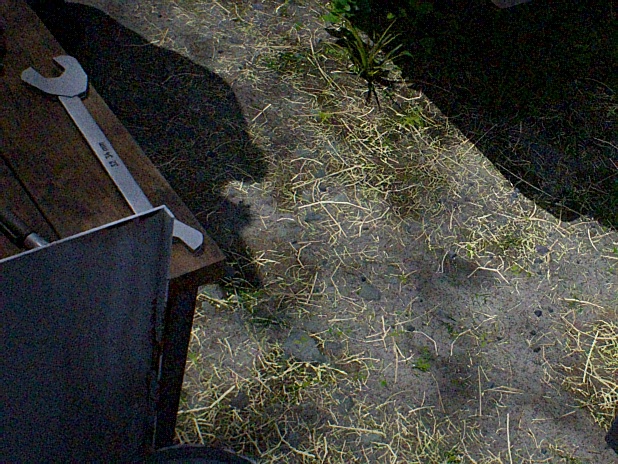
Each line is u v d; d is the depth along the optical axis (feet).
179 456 4.263
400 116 9.383
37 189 4.183
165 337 4.407
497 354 7.897
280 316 7.607
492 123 9.650
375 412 7.283
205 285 7.615
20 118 4.404
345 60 9.695
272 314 7.601
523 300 8.321
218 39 9.426
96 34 9.054
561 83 9.803
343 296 7.878
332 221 8.345
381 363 7.567
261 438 6.922
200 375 7.114
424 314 7.967
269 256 7.945
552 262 8.681
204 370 7.148
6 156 4.253
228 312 7.512
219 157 8.481
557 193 9.253
